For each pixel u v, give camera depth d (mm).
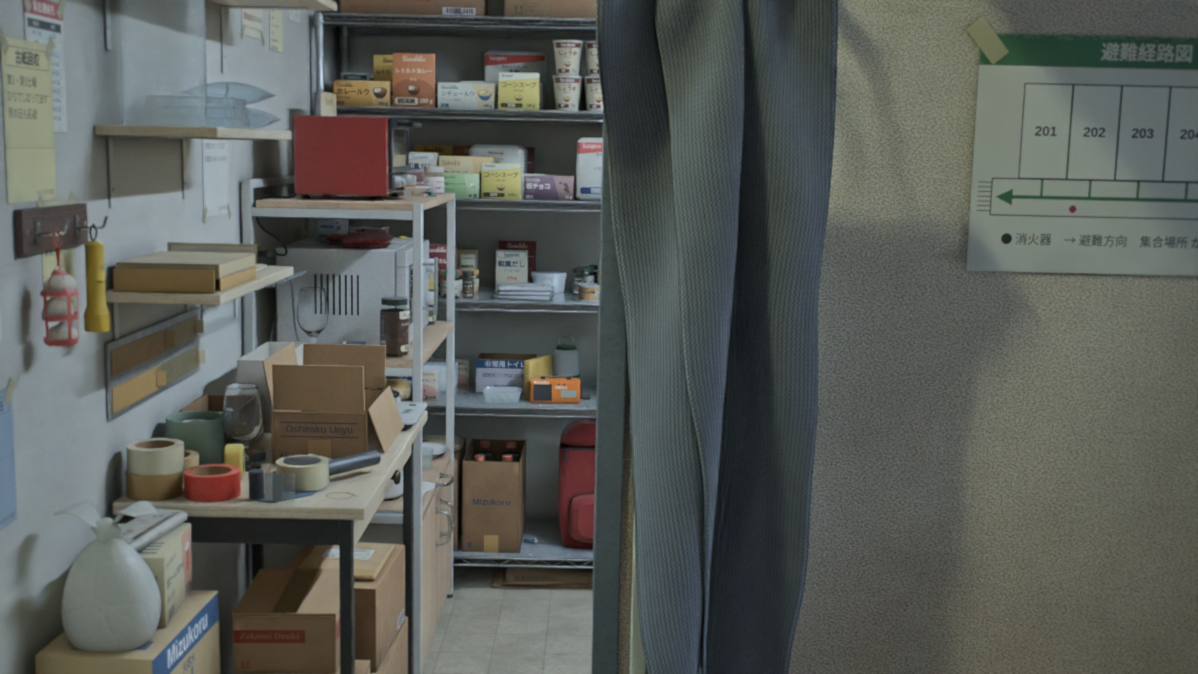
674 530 1071
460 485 4377
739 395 1137
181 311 2824
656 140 1067
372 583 2948
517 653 3752
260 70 3442
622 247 1080
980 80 1152
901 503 1209
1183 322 1185
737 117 1021
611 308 1173
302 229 3978
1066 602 1224
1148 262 1175
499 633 3903
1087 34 1147
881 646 1230
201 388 2981
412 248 3538
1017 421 1198
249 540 2448
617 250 1081
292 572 2763
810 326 1072
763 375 1094
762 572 1148
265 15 3482
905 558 1217
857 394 1194
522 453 4348
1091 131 1158
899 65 1151
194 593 2365
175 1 2739
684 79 1037
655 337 1072
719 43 1017
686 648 1090
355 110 4033
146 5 2564
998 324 1185
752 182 1059
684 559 1075
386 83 4052
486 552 4284
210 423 2653
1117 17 1145
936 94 1155
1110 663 1232
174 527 2325
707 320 1039
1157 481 1207
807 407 1088
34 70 2056
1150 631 1228
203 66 2944
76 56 2225
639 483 1089
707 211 1028
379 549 3151
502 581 4322
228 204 3162
